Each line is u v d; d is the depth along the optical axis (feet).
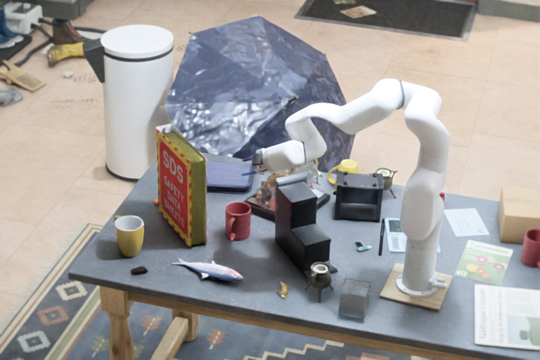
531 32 23.496
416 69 21.470
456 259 11.045
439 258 11.054
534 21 24.050
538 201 11.400
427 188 9.606
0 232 15.862
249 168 12.380
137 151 17.012
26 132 18.656
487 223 11.670
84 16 23.475
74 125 18.932
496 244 11.309
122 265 10.778
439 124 9.513
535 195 11.511
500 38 23.107
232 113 15.858
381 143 18.675
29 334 13.756
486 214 11.833
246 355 13.565
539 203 11.364
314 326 10.116
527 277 10.787
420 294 10.384
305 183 10.925
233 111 15.865
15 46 21.882
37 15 22.584
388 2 24.678
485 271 10.855
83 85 20.376
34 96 19.914
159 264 10.817
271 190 11.602
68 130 18.761
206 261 10.891
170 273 10.687
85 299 14.472
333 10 24.091
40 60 21.356
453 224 11.621
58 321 14.024
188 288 10.477
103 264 10.781
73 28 21.805
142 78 16.399
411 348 10.346
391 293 10.444
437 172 9.778
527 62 22.014
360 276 10.740
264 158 10.287
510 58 22.157
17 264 15.156
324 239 10.609
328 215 11.725
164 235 11.282
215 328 14.028
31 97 19.874
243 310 10.255
